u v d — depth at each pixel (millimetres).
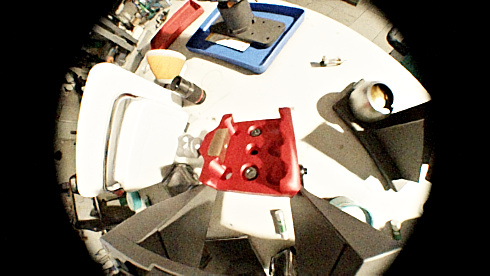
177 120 202
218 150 88
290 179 60
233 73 206
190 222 56
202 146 97
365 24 631
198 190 71
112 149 134
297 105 166
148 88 153
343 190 136
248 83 195
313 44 156
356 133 126
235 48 200
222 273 190
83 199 1117
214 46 225
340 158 141
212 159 85
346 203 114
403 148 76
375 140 113
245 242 176
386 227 103
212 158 85
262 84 186
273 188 72
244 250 175
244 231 186
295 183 57
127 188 145
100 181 114
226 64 213
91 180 109
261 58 185
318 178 151
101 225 735
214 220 208
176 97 220
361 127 121
